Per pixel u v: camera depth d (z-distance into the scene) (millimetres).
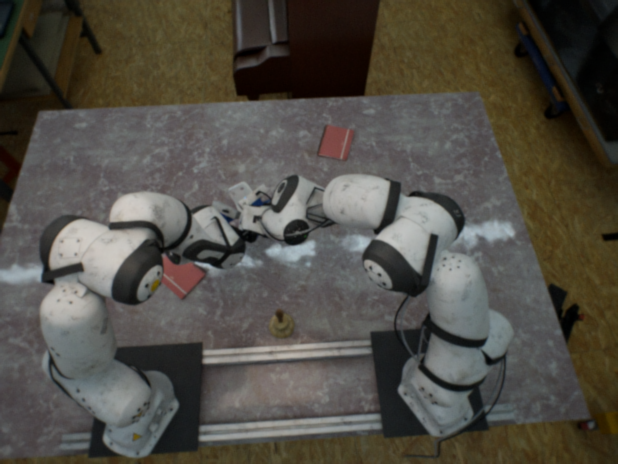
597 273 2222
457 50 3020
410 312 1360
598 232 2336
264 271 1424
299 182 1048
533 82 2876
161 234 781
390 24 3150
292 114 1751
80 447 1139
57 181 1591
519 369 1278
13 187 2460
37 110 2740
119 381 853
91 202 1548
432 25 3147
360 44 1801
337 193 834
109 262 683
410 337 1276
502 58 2985
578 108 2354
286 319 1292
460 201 1557
